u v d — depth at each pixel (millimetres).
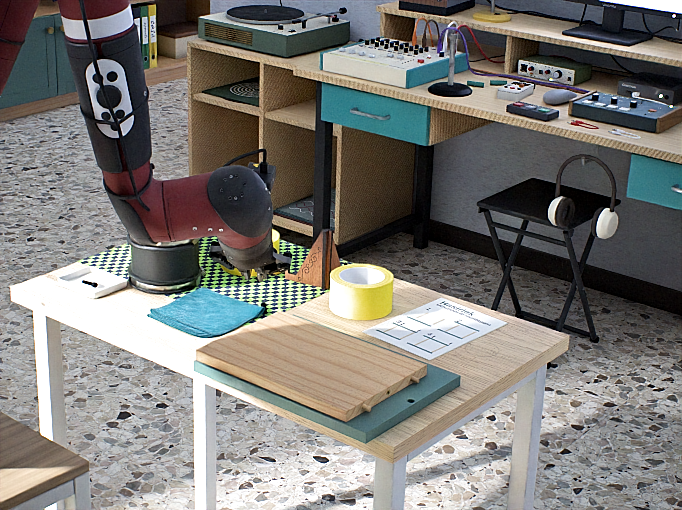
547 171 4306
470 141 4466
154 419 3406
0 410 3426
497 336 2197
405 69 3713
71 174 5244
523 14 4088
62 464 1707
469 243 4572
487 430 3405
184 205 1762
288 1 4805
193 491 3090
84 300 2284
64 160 5410
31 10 1764
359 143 4329
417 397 1947
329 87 3866
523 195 3779
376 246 4607
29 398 3492
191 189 1769
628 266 4212
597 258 4276
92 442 3287
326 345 2062
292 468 3200
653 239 4128
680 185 3241
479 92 3708
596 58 4081
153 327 2189
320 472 3187
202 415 2778
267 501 3060
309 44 4422
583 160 3349
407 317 2254
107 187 1754
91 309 2249
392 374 1975
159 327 2190
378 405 1920
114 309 2252
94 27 1622
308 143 4672
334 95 3862
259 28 4404
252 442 3311
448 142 4525
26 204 4901
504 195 3773
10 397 3494
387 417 1887
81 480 1716
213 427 2806
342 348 2054
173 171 5319
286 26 4447
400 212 4630
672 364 3801
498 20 3955
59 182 5148
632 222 4159
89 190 5070
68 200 4956
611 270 4256
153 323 2204
